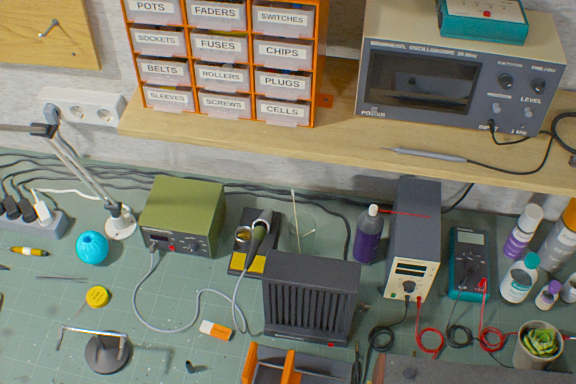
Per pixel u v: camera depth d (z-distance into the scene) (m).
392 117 0.909
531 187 0.854
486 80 0.827
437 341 1.112
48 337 1.087
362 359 1.087
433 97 0.862
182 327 1.117
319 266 0.983
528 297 1.175
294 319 1.071
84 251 1.148
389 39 0.799
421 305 1.162
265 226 1.204
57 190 1.308
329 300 1.006
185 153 1.338
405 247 1.058
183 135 0.888
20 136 1.385
